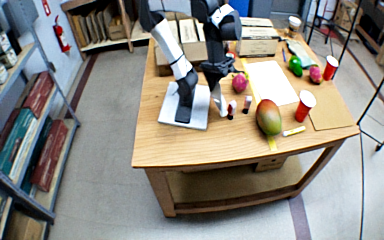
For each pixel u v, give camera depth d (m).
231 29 0.457
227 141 0.697
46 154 1.408
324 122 0.659
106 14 2.405
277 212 1.148
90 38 2.624
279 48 1.031
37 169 1.314
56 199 1.393
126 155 1.636
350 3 2.251
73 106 2.121
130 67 2.440
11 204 0.842
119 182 1.479
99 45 2.566
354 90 1.698
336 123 0.640
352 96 1.648
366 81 1.752
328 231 0.928
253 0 2.435
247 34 0.920
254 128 0.714
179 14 1.095
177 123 0.764
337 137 0.603
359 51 2.202
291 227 1.050
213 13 0.503
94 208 1.344
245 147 0.669
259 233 1.089
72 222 1.266
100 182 1.488
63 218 1.285
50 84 1.483
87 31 2.576
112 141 1.746
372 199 0.895
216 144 0.696
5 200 0.831
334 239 0.871
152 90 0.920
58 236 1.184
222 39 0.502
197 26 1.043
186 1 0.494
